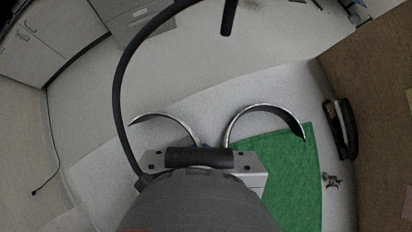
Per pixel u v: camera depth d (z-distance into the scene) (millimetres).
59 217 262
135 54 869
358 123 241
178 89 933
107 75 837
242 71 1001
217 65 971
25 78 370
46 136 684
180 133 226
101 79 829
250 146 239
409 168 128
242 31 996
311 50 1115
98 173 203
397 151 155
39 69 453
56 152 756
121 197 211
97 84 825
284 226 255
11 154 288
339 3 1307
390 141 168
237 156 162
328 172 275
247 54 1005
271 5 1044
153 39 886
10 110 280
